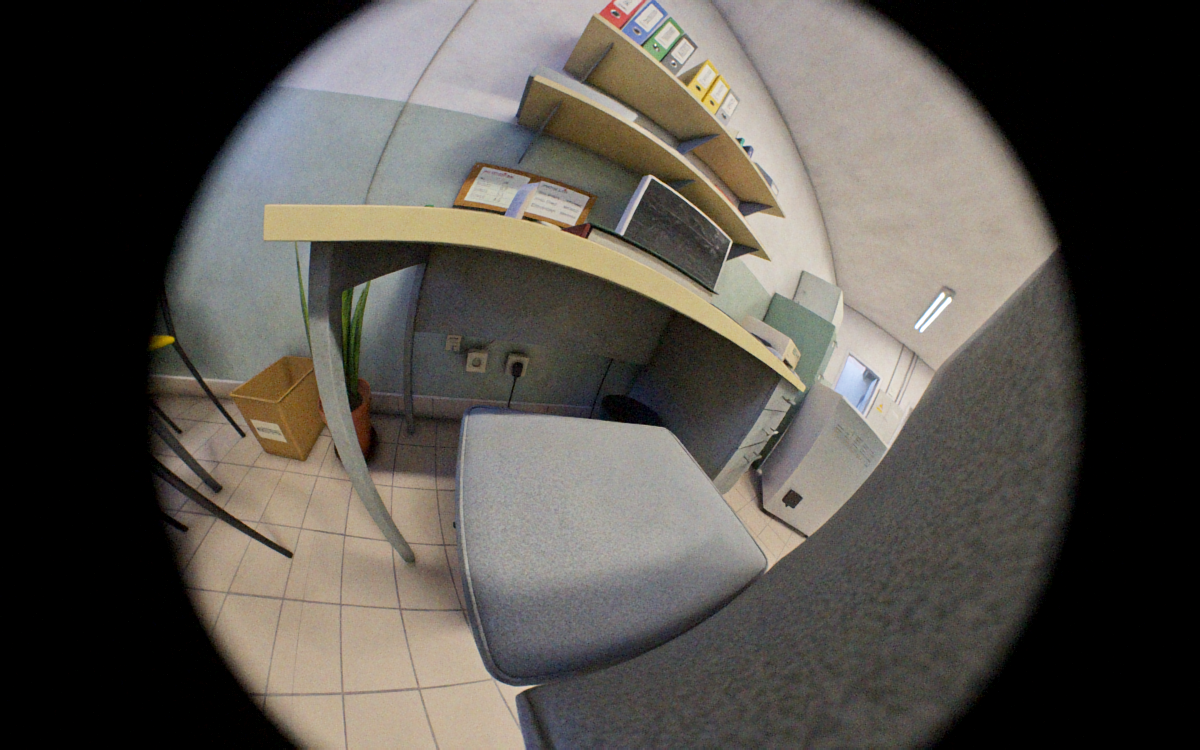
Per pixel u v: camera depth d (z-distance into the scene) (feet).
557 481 0.993
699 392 3.067
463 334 2.169
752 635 0.191
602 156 1.749
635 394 4.008
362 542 0.839
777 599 0.274
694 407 3.116
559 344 2.887
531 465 1.004
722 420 2.777
